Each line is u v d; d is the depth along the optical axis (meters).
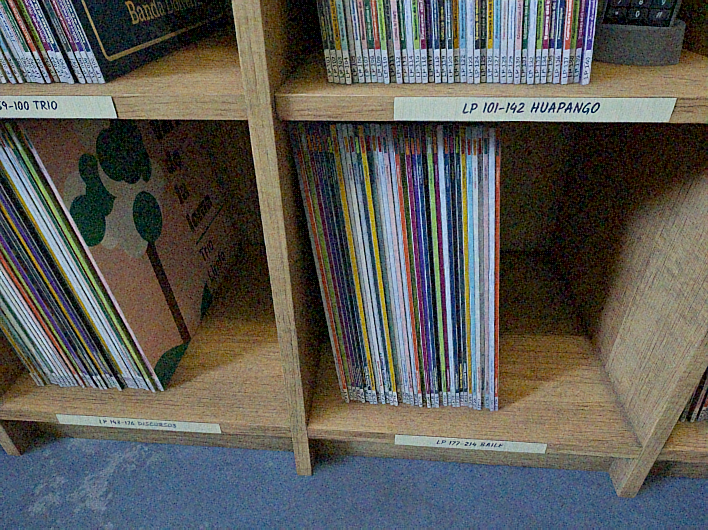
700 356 0.408
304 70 0.385
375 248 0.417
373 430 0.503
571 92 0.313
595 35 0.390
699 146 0.406
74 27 0.339
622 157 0.542
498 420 0.510
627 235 0.525
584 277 0.637
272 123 0.327
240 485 0.548
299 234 0.432
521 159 0.707
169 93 0.331
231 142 0.731
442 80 0.339
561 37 0.316
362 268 0.432
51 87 0.352
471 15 0.313
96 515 0.522
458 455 0.559
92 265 0.460
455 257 0.421
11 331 0.520
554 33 0.317
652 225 0.475
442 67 0.335
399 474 0.556
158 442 0.595
